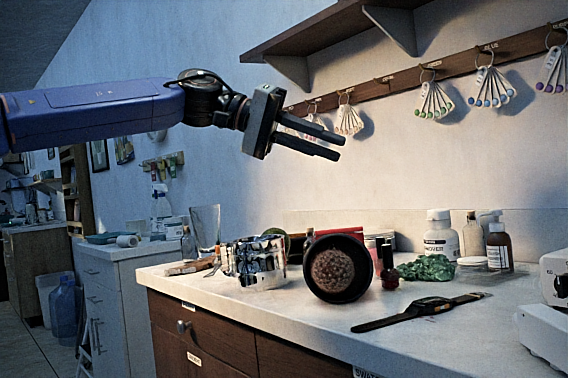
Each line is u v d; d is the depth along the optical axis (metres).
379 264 0.959
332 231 1.124
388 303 0.787
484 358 0.534
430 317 0.694
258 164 1.805
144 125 0.900
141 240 2.473
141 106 0.872
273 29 1.644
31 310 4.643
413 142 1.199
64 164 4.460
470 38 1.045
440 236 1.028
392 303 0.785
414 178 1.207
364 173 1.350
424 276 0.908
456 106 1.089
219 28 1.951
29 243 4.662
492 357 0.535
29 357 3.765
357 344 0.640
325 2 1.416
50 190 5.257
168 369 1.330
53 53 4.590
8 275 5.286
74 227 4.405
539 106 0.938
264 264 0.970
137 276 1.405
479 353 0.549
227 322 1.004
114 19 3.053
